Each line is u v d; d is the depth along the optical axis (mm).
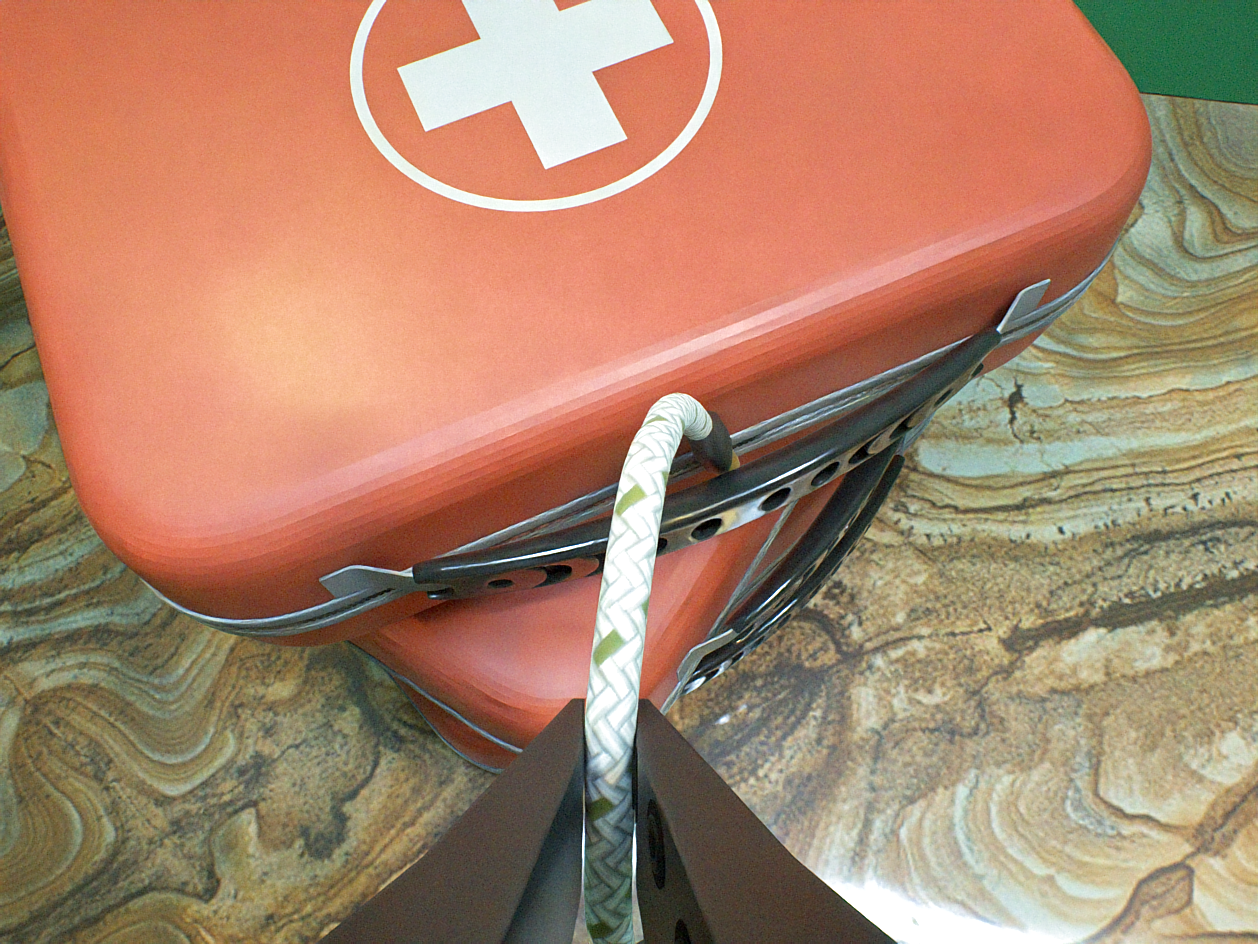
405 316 208
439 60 232
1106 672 404
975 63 227
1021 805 388
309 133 225
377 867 401
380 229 216
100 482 197
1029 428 448
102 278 213
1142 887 373
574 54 231
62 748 433
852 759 400
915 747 400
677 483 246
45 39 237
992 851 383
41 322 212
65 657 449
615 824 115
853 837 389
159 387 203
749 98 226
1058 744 395
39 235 218
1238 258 471
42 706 441
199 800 418
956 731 401
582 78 229
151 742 430
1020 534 430
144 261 214
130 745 430
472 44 233
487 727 277
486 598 270
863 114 223
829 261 210
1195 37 477
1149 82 506
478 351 205
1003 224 213
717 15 234
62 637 453
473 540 223
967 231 212
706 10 235
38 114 229
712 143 221
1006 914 374
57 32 237
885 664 414
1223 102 507
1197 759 388
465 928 77
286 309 209
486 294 209
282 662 438
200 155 224
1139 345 459
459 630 267
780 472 209
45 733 436
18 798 426
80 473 200
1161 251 477
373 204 218
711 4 235
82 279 213
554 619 267
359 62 232
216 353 206
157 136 226
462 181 219
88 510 200
